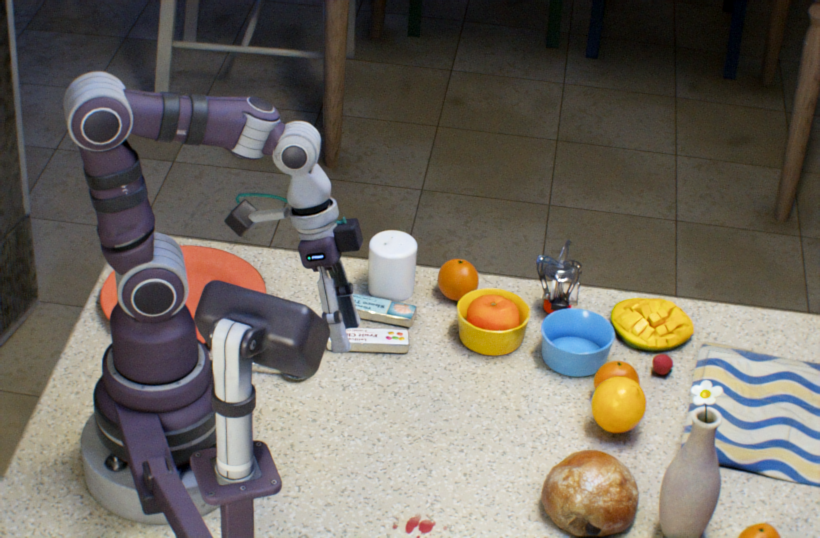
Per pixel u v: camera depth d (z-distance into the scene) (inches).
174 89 164.88
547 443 69.17
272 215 60.35
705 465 61.98
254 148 57.87
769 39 168.89
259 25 177.33
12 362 127.87
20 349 129.27
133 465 59.59
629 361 74.03
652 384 72.74
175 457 62.92
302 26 177.54
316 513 65.03
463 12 182.22
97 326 74.25
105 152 56.31
